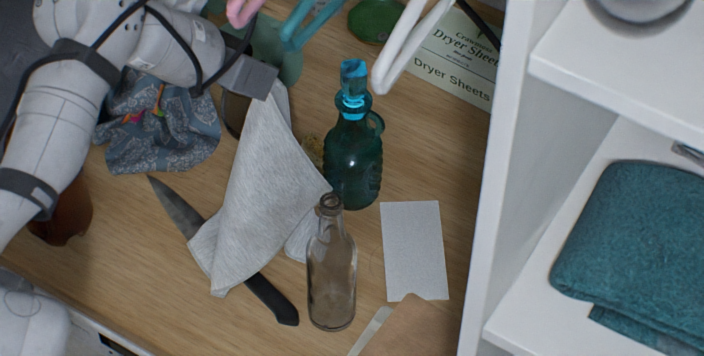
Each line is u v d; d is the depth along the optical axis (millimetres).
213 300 1683
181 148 1827
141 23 1194
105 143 1819
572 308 1120
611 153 1227
